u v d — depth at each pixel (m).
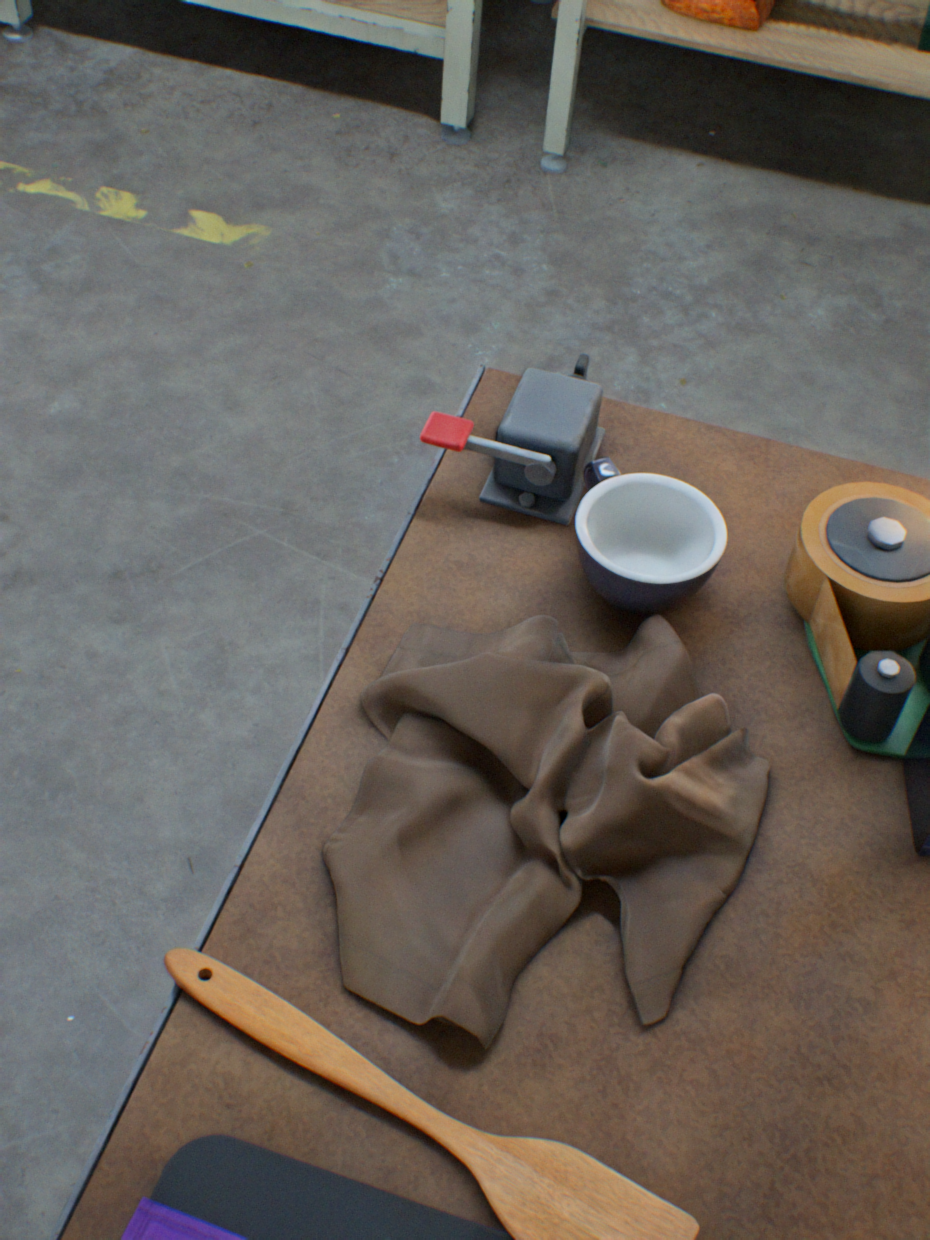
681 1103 0.781
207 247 2.614
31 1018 1.696
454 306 2.549
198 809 1.884
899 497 1.003
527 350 2.487
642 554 1.019
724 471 1.086
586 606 0.996
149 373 2.398
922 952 0.846
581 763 0.883
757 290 2.625
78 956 1.747
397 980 0.806
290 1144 0.756
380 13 2.768
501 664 0.892
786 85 3.065
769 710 0.949
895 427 2.417
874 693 0.897
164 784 1.905
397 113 2.918
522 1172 0.744
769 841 0.887
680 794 0.851
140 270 2.563
